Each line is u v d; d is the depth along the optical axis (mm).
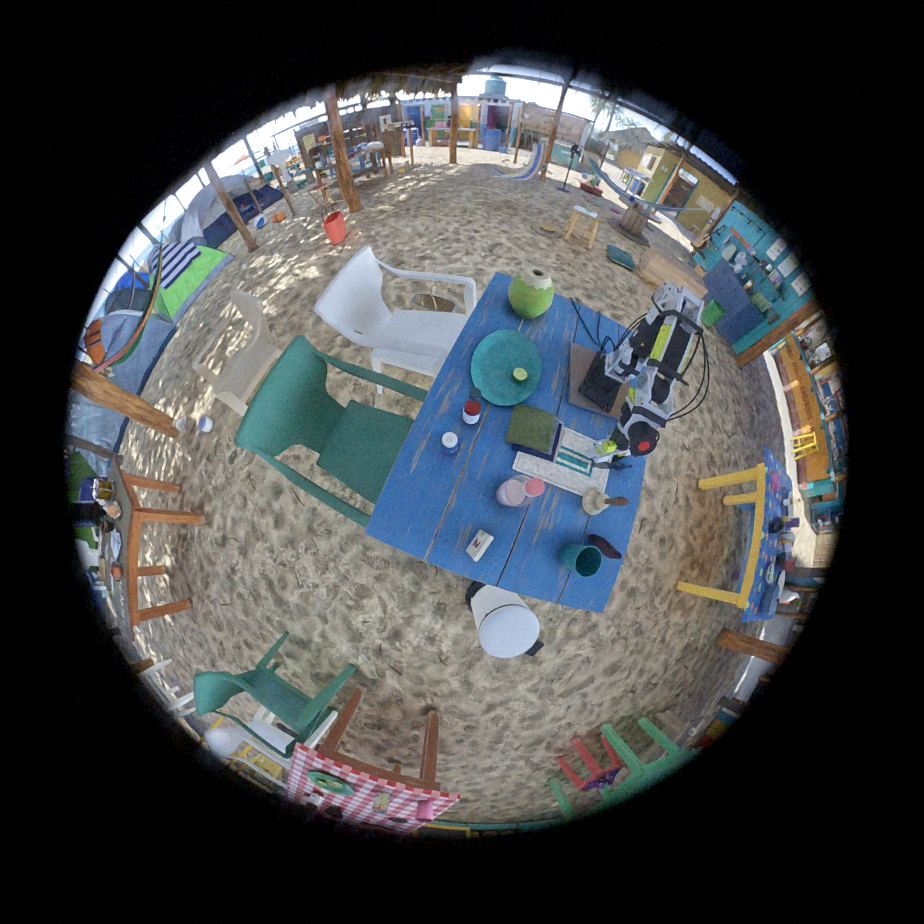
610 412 690
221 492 1308
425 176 2718
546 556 600
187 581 1083
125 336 1001
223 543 1214
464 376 719
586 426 693
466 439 672
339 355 1582
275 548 1244
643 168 3106
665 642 1101
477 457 661
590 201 2644
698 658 997
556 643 1156
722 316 1659
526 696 1043
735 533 1308
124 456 1263
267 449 728
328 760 346
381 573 1255
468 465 655
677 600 1190
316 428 937
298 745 354
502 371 724
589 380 703
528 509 630
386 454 993
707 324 1929
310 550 1259
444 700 1036
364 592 1219
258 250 2097
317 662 1060
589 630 1174
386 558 1275
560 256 1992
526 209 2317
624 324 1772
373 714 970
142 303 1999
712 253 1976
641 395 418
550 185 2842
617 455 553
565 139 3765
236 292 845
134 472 1255
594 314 817
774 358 2165
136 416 846
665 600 1200
